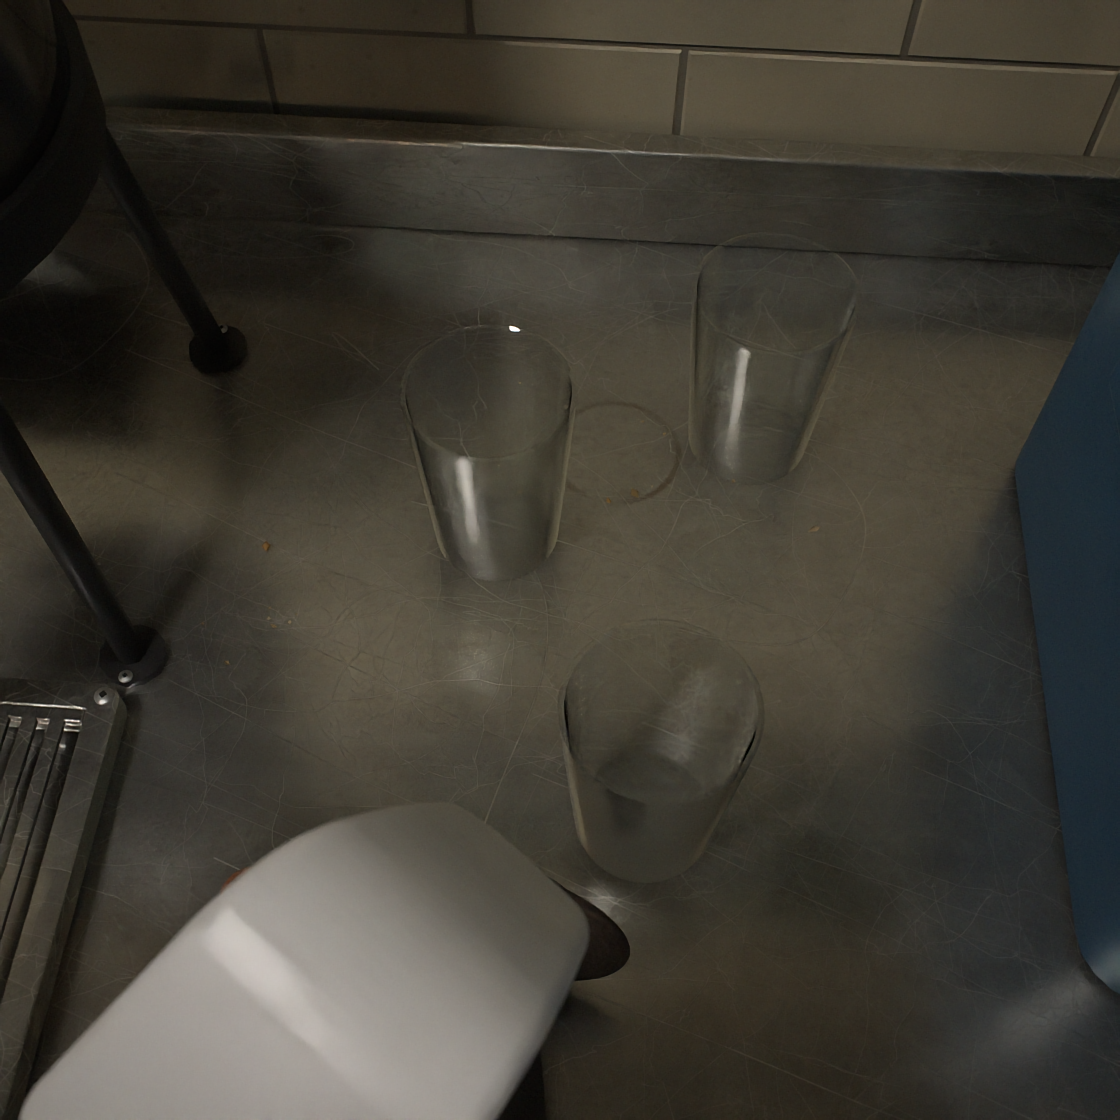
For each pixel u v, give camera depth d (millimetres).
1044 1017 489
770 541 600
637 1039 485
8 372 652
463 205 685
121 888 515
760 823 529
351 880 202
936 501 611
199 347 655
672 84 645
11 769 522
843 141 666
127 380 649
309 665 566
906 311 673
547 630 575
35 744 542
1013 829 527
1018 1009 491
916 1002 492
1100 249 678
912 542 599
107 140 528
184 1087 192
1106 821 477
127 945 503
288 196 689
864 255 694
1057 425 558
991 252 685
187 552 596
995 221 667
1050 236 673
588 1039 485
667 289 681
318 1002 191
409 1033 190
